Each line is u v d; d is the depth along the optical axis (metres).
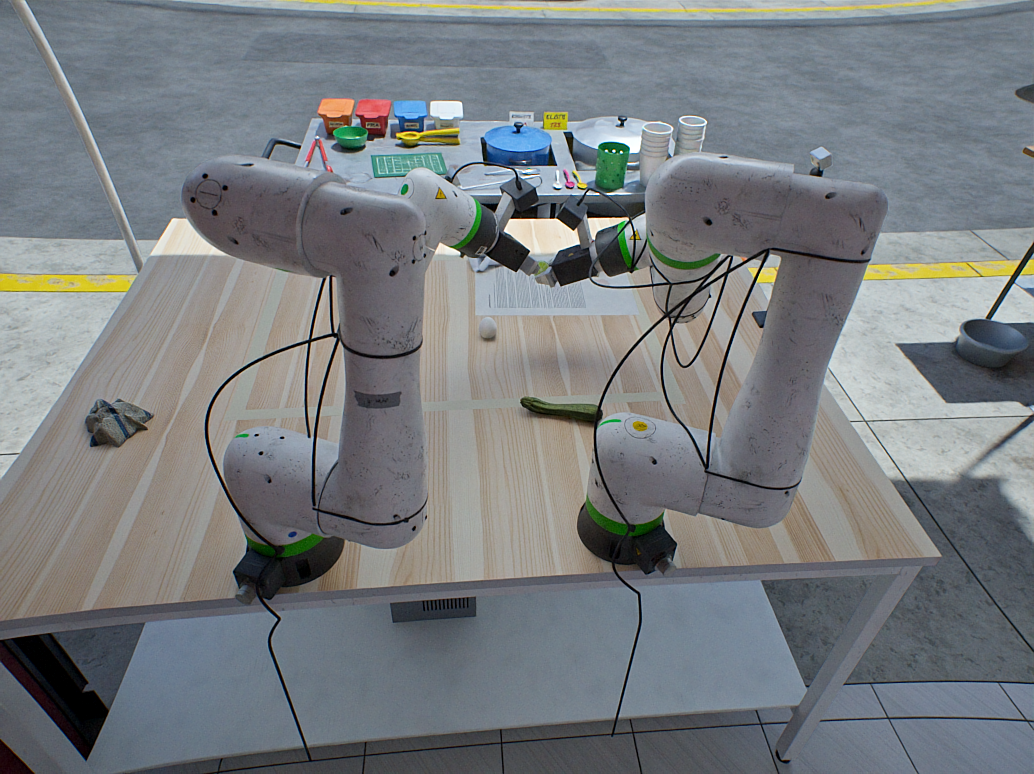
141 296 1.738
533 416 1.460
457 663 1.717
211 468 1.315
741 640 1.797
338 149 2.428
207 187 0.797
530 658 1.734
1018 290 3.616
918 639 2.085
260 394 1.479
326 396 1.483
